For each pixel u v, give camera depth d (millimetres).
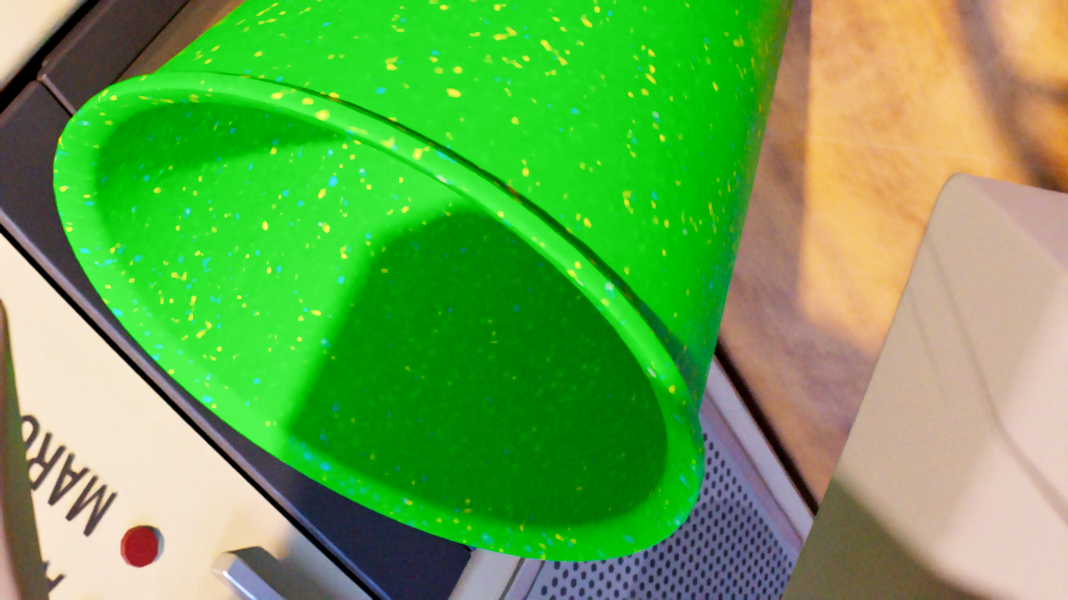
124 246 159
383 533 206
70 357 165
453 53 122
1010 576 79
